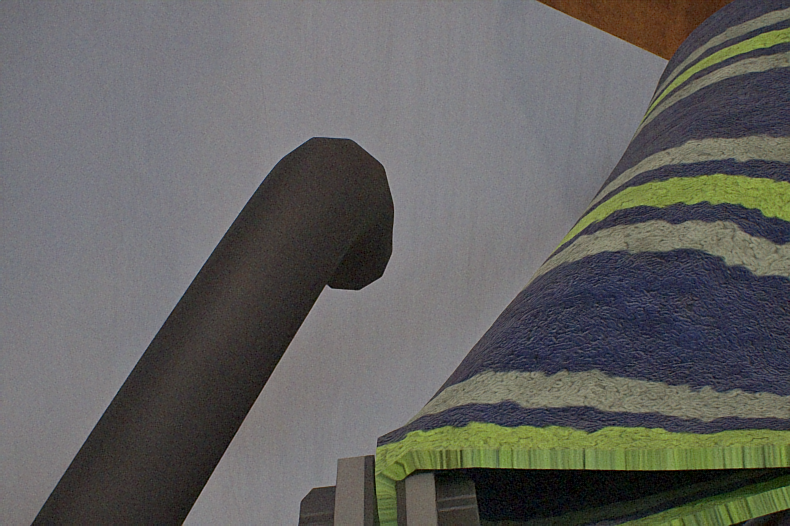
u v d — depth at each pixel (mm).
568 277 326
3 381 712
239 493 874
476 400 297
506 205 937
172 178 732
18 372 716
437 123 855
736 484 296
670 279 320
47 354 724
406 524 269
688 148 360
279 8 733
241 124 748
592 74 942
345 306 868
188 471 94
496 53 866
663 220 335
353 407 916
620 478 334
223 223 769
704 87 395
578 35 914
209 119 732
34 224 685
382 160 836
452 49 837
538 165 943
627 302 315
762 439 276
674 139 369
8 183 665
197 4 696
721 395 296
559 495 328
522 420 290
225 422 97
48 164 676
